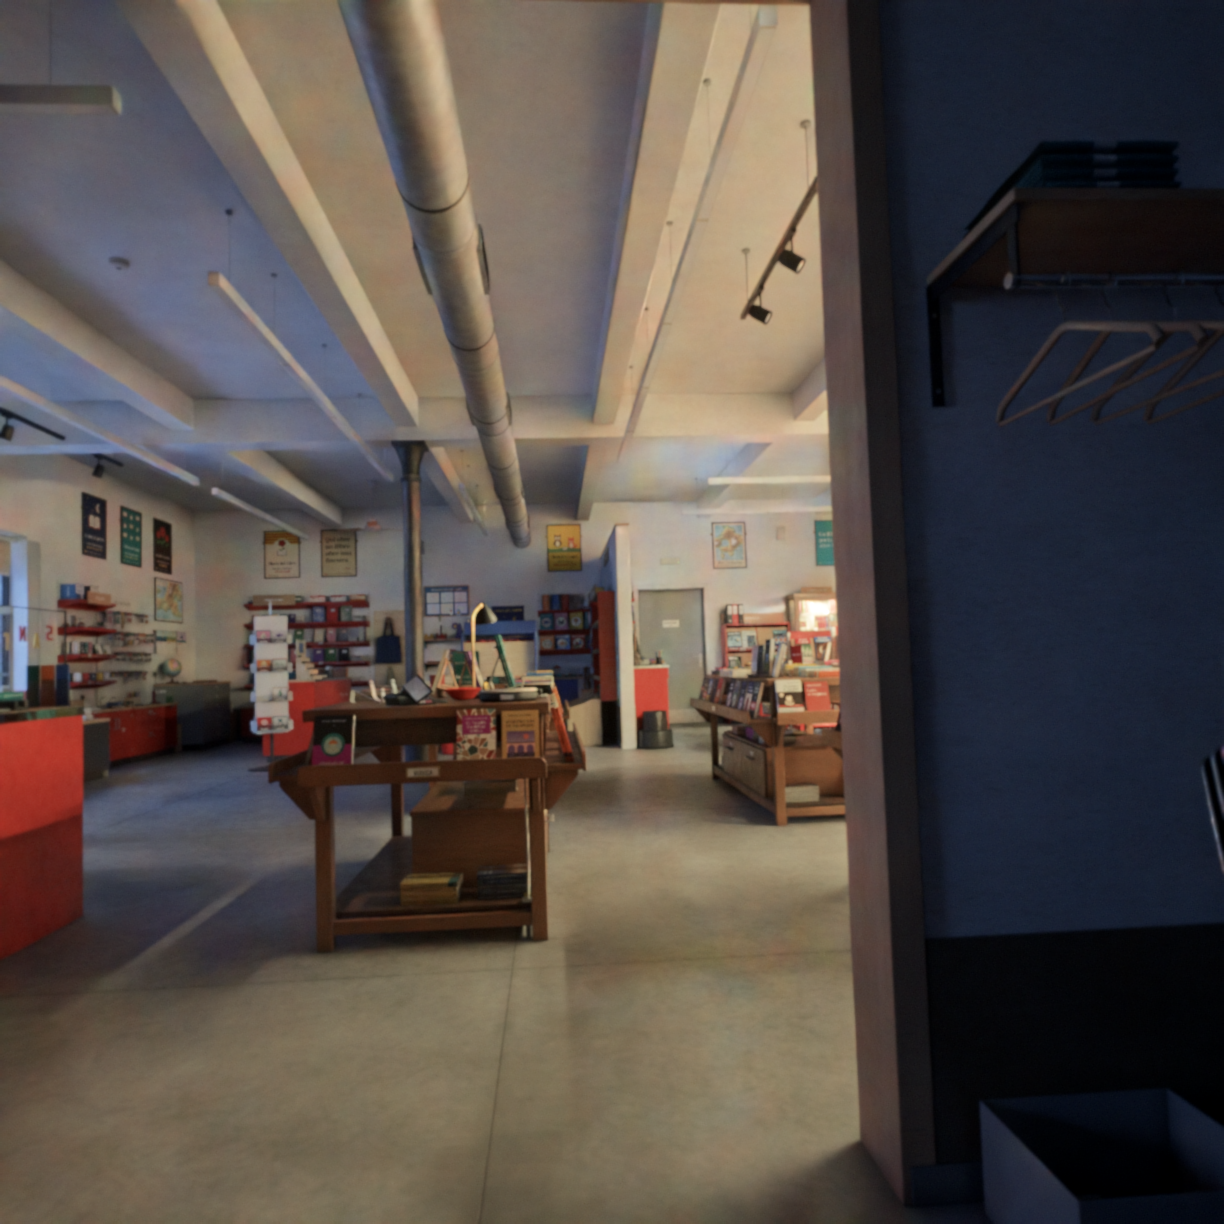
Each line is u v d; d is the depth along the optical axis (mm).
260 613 13136
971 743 1667
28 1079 2219
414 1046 2339
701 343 6828
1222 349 1743
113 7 3206
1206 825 1689
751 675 5873
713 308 6150
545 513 13496
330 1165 1791
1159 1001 1653
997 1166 1522
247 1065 2258
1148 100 1761
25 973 3019
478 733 3147
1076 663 1689
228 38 3300
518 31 3394
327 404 6521
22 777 3328
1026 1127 1582
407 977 2861
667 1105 1988
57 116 3818
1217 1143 1482
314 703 9797
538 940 3192
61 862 3573
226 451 8595
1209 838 1688
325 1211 1639
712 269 5531
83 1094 2129
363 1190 1701
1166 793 1687
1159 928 1660
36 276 5329
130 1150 1871
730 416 8129
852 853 1819
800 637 10723
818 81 1895
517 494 9240
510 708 3199
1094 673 1691
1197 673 1704
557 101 3825
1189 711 1699
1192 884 1681
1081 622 1694
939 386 1692
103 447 7842
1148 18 1770
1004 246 1544
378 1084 2132
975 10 1747
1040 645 1686
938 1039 1621
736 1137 1846
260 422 7844
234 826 5771
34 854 3390
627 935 3223
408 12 2365
